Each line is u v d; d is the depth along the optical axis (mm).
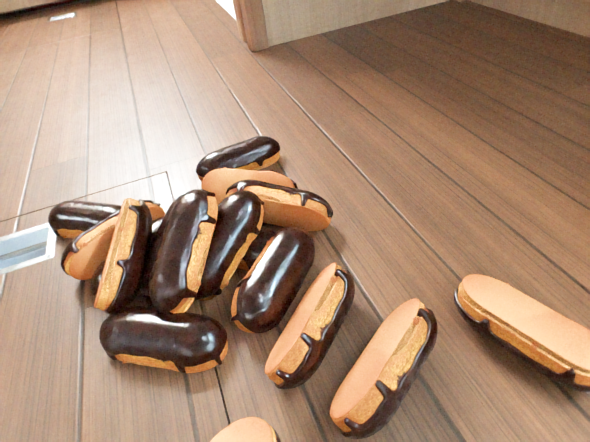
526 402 353
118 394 404
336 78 894
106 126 854
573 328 361
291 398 380
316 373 396
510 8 1058
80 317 482
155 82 1004
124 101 940
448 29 1032
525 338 354
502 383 368
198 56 1106
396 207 559
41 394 414
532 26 981
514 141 641
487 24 1026
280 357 363
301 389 386
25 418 397
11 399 414
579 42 882
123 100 945
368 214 556
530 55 863
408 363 345
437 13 1133
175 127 813
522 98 735
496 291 394
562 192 542
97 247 510
